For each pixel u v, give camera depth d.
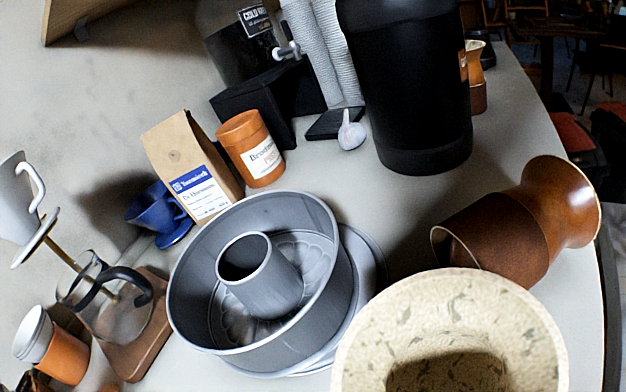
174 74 0.517
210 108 0.613
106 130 0.409
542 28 1.211
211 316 0.280
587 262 0.169
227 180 0.437
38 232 0.186
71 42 0.311
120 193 0.447
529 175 0.188
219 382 0.227
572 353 0.126
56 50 0.290
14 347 0.200
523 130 0.342
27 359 0.194
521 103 0.397
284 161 0.540
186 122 0.361
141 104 0.464
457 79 0.267
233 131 0.416
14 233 0.166
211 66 0.597
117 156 0.435
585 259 0.172
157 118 0.500
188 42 0.531
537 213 0.149
